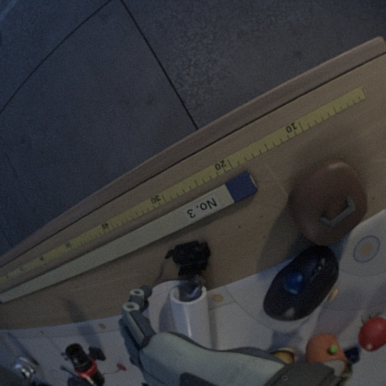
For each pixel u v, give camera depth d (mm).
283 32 932
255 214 318
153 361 119
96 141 1218
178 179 327
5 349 647
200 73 1047
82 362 392
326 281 288
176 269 361
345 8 835
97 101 1168
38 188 1374
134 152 1190
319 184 260
